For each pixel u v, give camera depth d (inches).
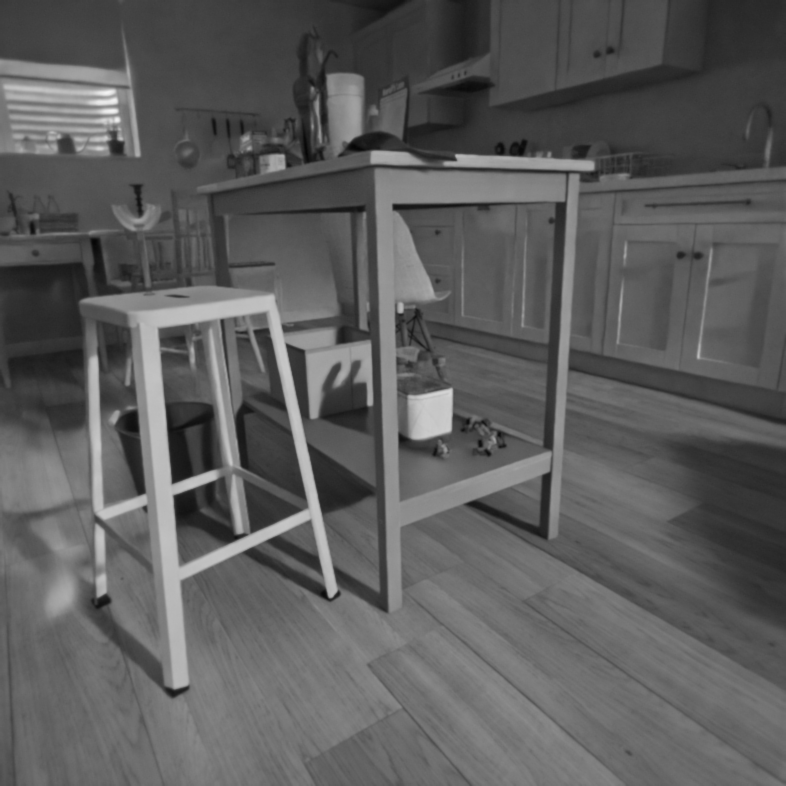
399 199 38.91
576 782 32.29
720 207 87.15
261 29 160.83
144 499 49.21
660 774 32.61
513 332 127.33
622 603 46.98
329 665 41.32
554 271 49.95
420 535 57.96
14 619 47.18
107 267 119.71
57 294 147.50
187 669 39.32
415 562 53.43
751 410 90.67
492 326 132.43
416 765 33.56
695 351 93.94
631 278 101.50
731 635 43.10
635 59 104.10
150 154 152.30
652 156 117.60
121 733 36.28
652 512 61.09
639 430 84.20
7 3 129.03
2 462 79.25
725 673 39.59
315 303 188.34
